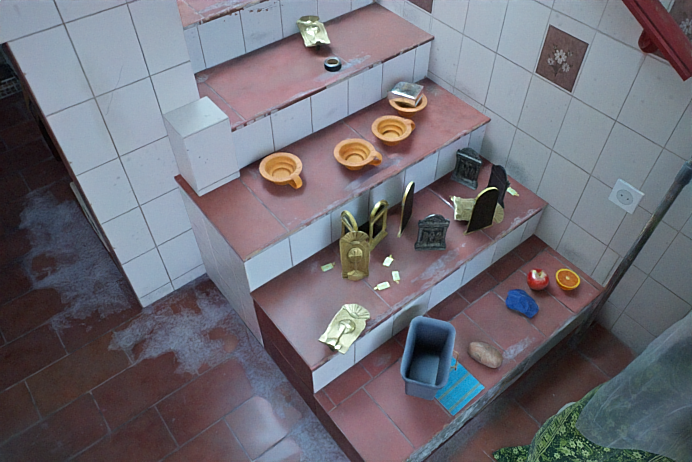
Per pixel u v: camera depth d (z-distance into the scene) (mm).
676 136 1420
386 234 1795
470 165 1887
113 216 1683
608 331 1957
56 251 2202
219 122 1554
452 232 1808
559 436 1483
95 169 1545
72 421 1752
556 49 1581
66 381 1840
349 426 1564
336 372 1636
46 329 1970
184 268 2033
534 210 1871
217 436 1719
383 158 1789
